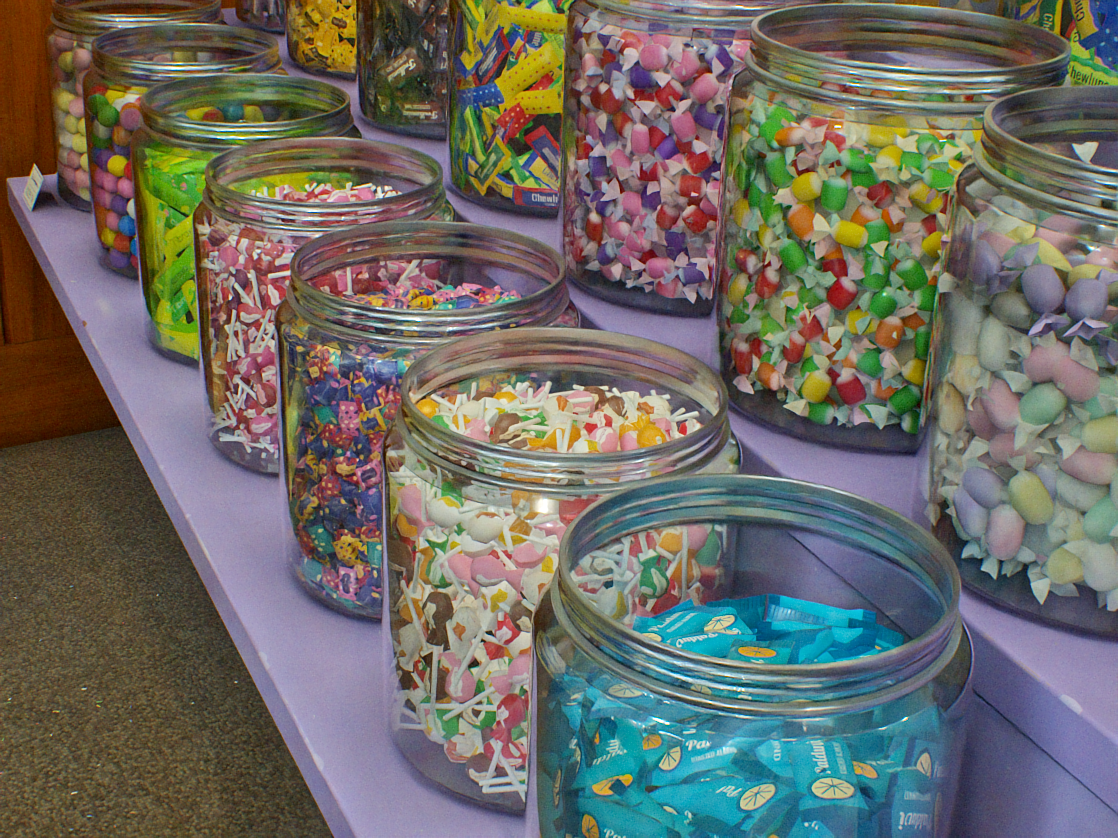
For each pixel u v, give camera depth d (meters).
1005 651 0.916
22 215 2.187
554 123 1.542
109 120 1.895
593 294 1.388
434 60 1.750
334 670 1.242
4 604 2.082
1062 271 0.919
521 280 1.458
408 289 1.400
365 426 1.233
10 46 2.277
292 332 1.288
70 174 2.171
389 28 1.888
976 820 0.966
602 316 1.344
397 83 1.774
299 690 1.217
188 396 1.672
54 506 2.315
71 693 1.915
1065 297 0.890
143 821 1.716
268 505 1.471
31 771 1.783
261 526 1.436
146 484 2.383
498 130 1.556
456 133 1.618
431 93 1.803
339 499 1.297
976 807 0.964
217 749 1.829
